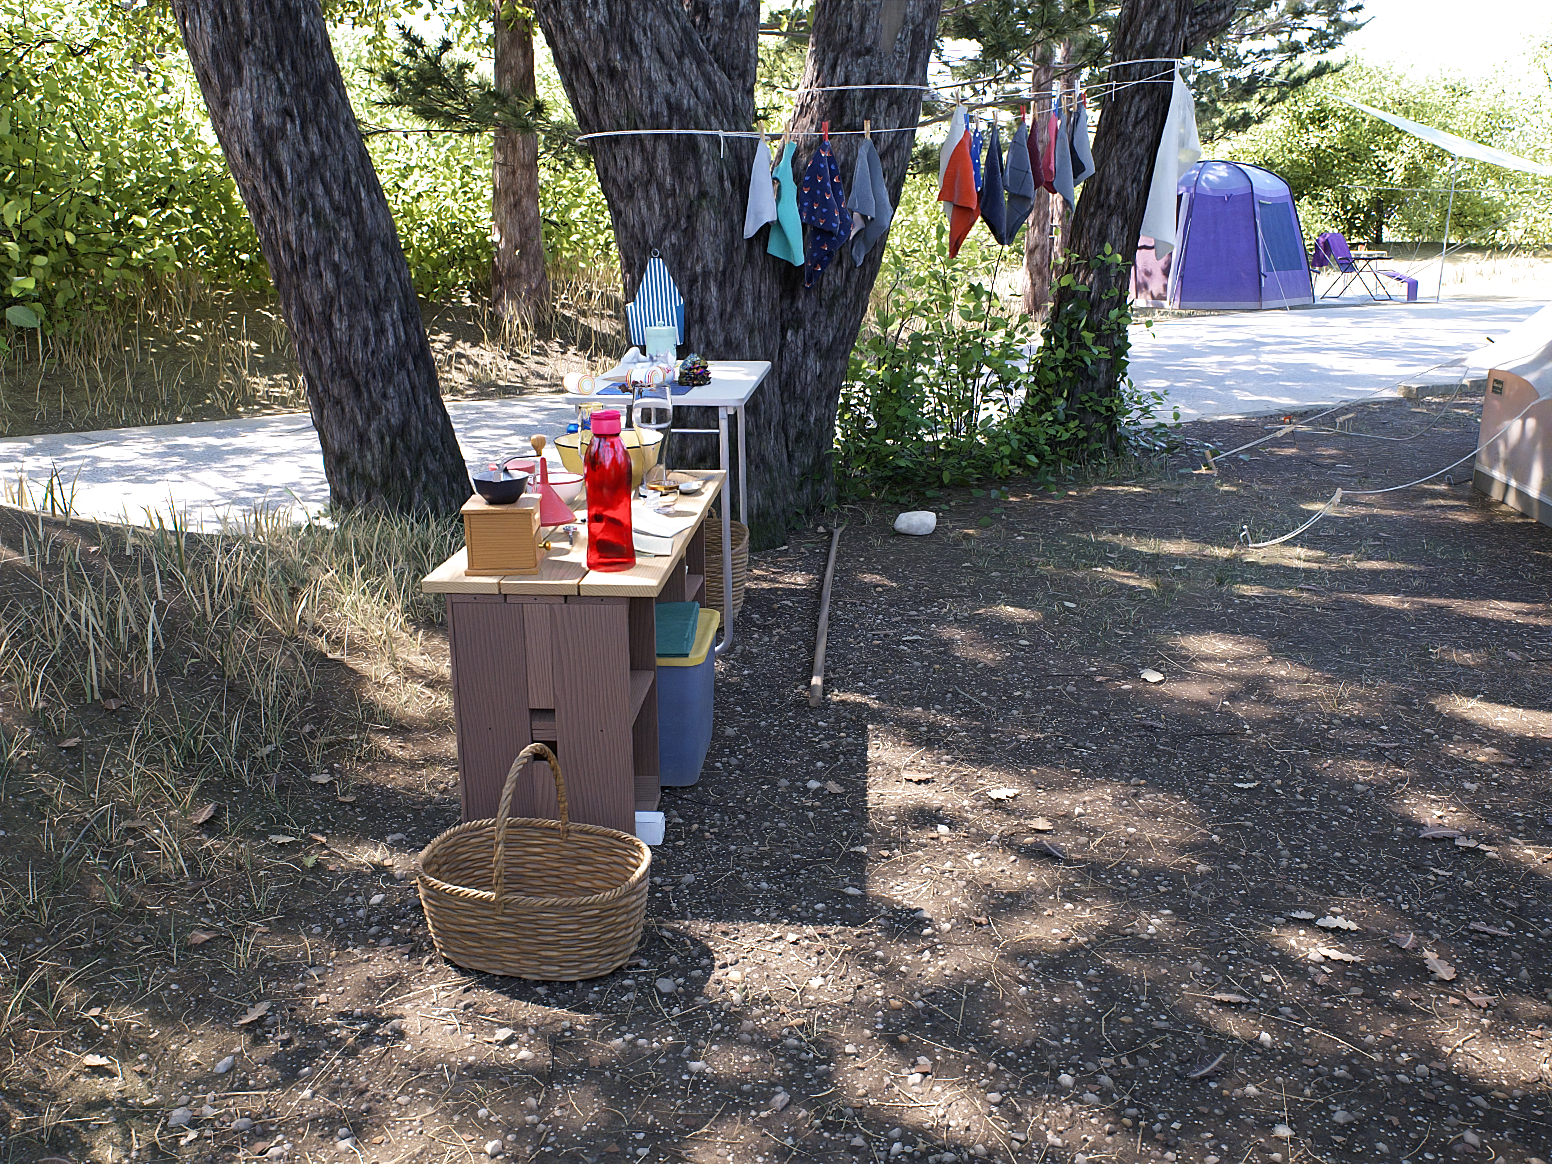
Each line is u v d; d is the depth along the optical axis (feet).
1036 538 14.822
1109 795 8.141
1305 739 9.027
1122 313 18.527
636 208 13.540
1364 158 92.074
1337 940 6.478
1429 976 6.167
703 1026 5.794
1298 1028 5.774
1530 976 6.167
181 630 8.684
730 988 6.084
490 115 27.475
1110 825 7.734
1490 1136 5.075
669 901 6.872
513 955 6.050
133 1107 5.216
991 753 8.796
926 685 10.111
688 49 13.233
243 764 7.720
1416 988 6.067
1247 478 18.399
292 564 10.365
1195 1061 5.542
